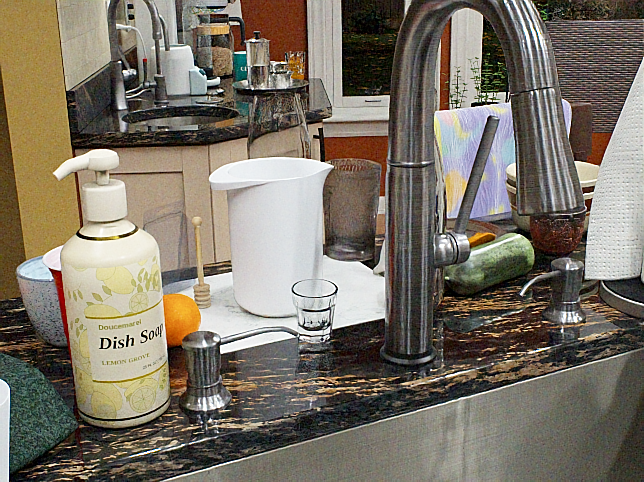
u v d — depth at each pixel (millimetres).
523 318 995
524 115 678
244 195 956
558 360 929
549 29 3395
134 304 748
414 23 777
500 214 1384
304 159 1033
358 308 1029
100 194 734
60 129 2074
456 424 891
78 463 728
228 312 1025
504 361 896
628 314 999
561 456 972
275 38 4321
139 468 740
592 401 972
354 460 844
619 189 1036
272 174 1047
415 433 870
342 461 838
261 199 949
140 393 773
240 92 2631
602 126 3460
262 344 941
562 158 675
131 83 2866
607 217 1045
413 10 773
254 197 951
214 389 807
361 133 4479
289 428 798
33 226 2143
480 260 1054
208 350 792
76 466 724
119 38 2744
